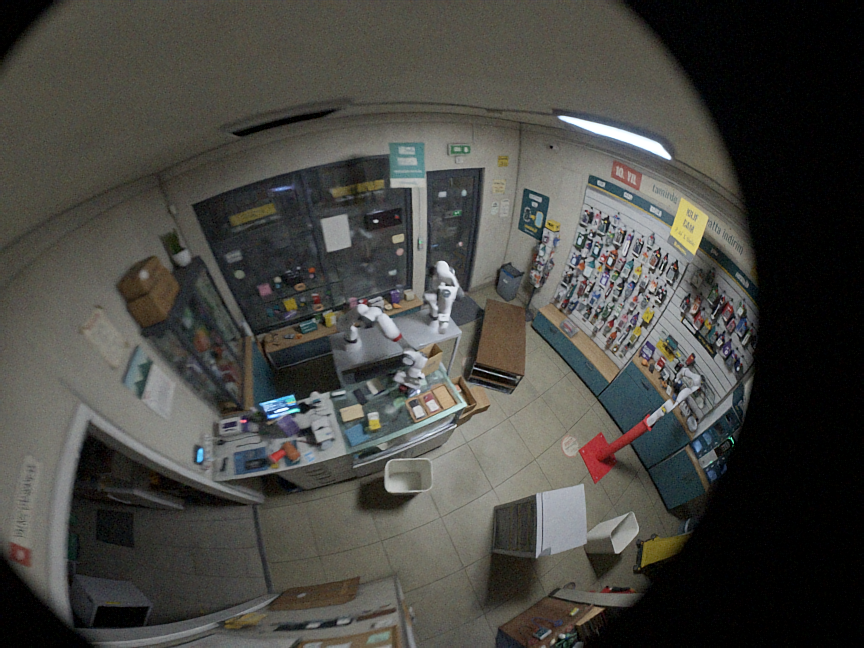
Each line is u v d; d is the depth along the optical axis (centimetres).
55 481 32.4
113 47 7.0
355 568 137.2
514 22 11.1
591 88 21.3
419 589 110.2
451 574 114.5
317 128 193.4
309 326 312.6
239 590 117.1
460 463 198.8
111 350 94.0
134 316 119.1
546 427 194.9
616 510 82.5
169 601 87.2
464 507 163.0
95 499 167.9
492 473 180.3
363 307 179.1
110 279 104.5
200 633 32.4
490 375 251.8
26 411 33.1
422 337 219.7
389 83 59.7
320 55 29.3
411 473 201.8
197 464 132.1
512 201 298.7
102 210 98.6
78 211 75.4
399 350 213.2
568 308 241.9
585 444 158.7
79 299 77.2
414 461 178.0
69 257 72.1
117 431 77.9
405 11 14.4
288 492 204.8
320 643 34.9
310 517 182.4
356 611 67.5
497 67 31.1
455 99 94.0
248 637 37.3
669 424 72.4
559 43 11.2
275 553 152.9
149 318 123.7
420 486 189.4
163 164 127.6
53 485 30.6
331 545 158.0
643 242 115.4
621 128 36.2
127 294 113.2
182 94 28.2
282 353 312.4
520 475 167.8
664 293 97.6
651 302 120.2
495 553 117.0
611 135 58.7
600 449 143.8
